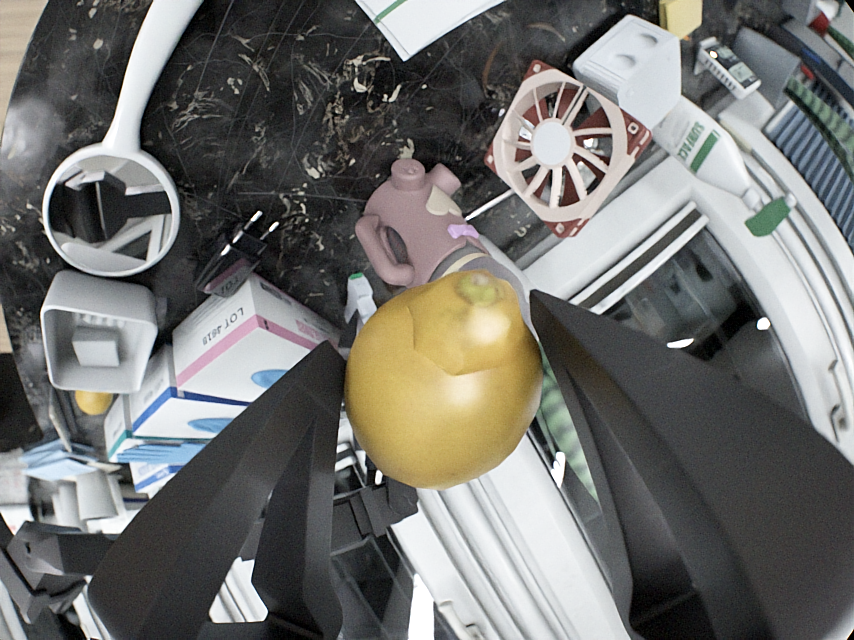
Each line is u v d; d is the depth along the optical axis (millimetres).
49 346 122
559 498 421
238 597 538
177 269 205
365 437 57
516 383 50
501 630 389
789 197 148
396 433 51
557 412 304
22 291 97
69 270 126
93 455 340
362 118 185
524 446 463
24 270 91
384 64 153
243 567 560
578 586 344
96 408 201
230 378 264
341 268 323
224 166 162
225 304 241
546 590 384
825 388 159
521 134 261
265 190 197
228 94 122
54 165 72
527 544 412
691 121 233
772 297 255
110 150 93
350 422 63
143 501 572
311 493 53
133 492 551
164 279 203
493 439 51
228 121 137
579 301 442
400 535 506
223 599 529
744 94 155
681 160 286
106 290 153
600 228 433
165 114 107
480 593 435
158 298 213
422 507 520
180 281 216
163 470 383
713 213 325
